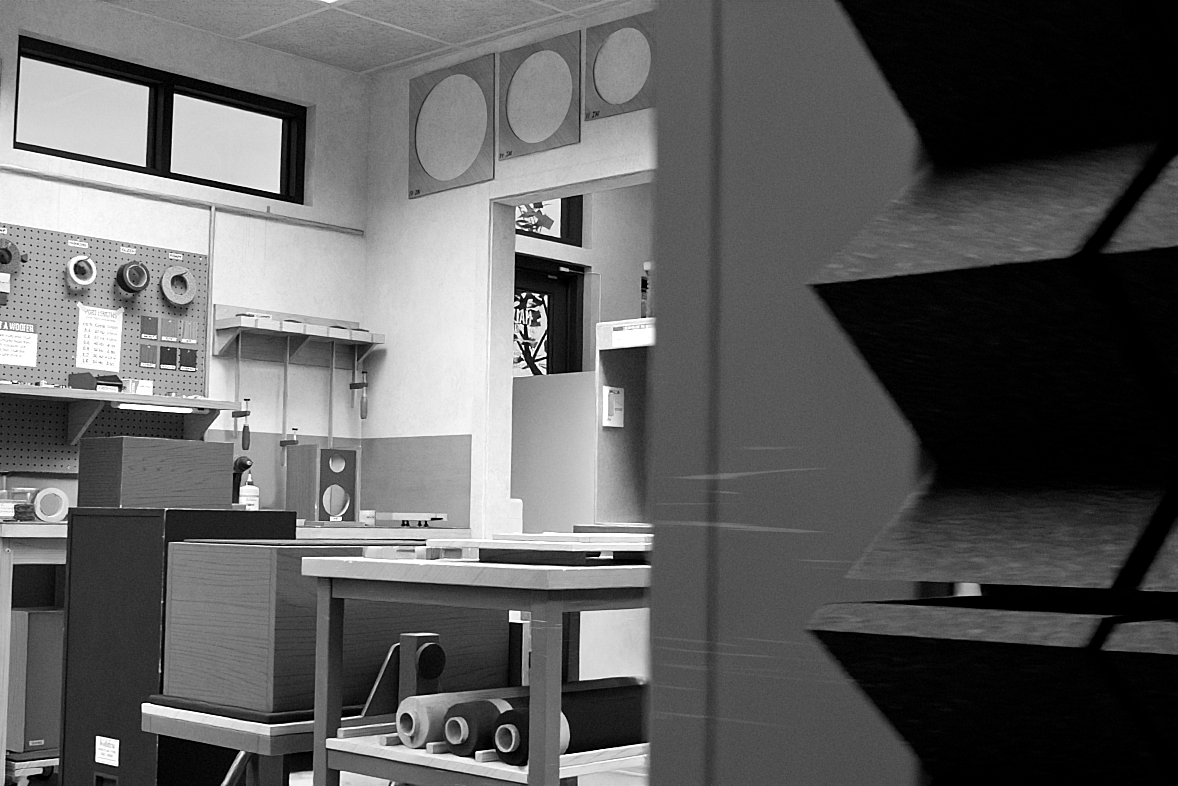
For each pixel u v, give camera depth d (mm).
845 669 227
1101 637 198
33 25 5384
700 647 281
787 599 269
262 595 2814
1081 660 196
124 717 3312
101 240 5518
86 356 5455
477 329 5938
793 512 269
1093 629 196
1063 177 223
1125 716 203
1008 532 223
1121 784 220
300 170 6303
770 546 272
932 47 233
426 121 6251
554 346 7446
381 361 6338
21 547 4565
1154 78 221
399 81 6386
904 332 225
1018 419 230
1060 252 200
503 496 5923
